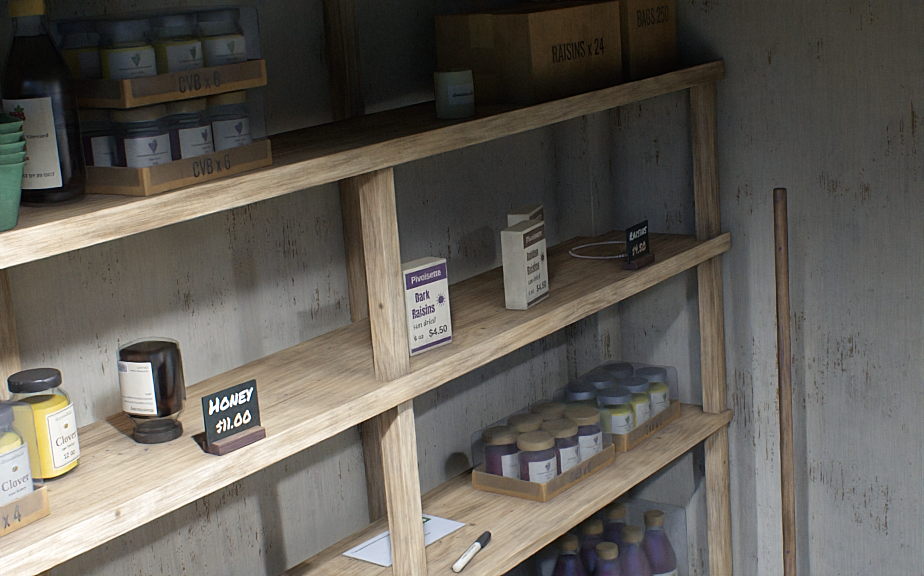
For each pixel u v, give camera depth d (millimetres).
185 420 2102
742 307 3073
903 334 2895
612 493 2740
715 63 2938
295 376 2279
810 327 2999
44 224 1646
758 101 2953
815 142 2907
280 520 2522
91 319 2160
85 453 1992
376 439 2665
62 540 1697
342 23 2501
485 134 2317
